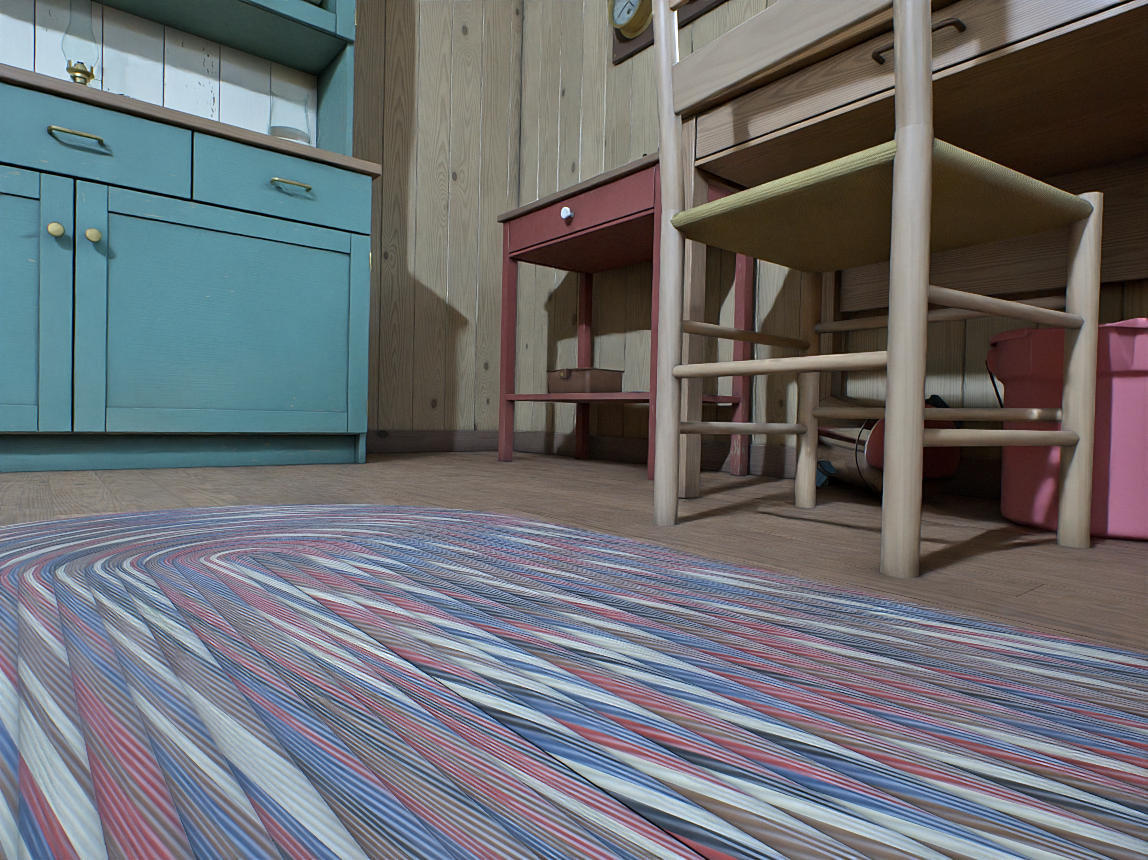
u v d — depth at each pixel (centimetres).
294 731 30.4
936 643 44.7
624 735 30.7
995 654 42.8
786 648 43.0
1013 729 32.3
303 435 184.4
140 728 30.3
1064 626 51.3
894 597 58.7
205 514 91.1
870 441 126.7
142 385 156.7
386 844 22.6
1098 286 84.6
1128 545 87.7
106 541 71.5
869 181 73.0
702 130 124.1
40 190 143.4
